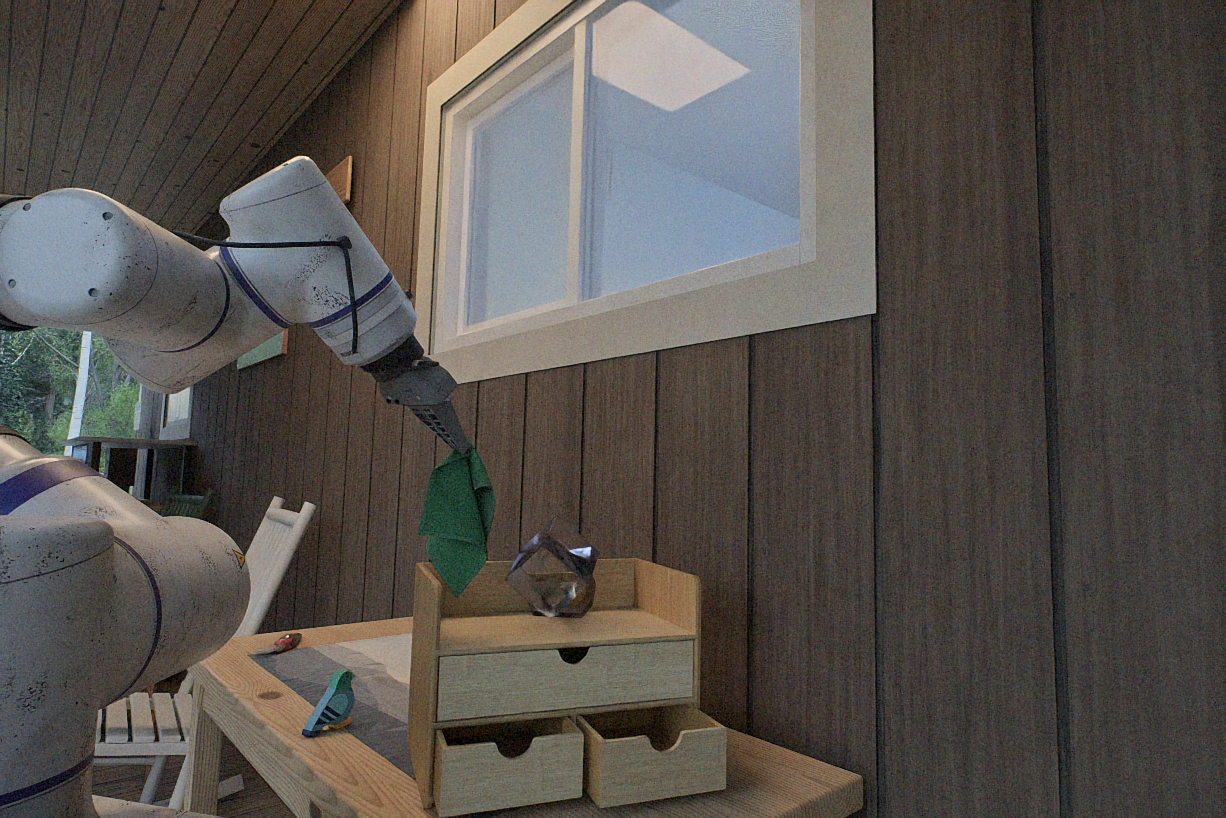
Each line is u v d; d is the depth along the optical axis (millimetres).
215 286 628
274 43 2505
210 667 1296
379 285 721
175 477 4357
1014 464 794
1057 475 765
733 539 1082
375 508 2084
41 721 479
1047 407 778
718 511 1109
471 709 794
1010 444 799
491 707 802
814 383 998
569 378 1428
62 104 2965
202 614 667
